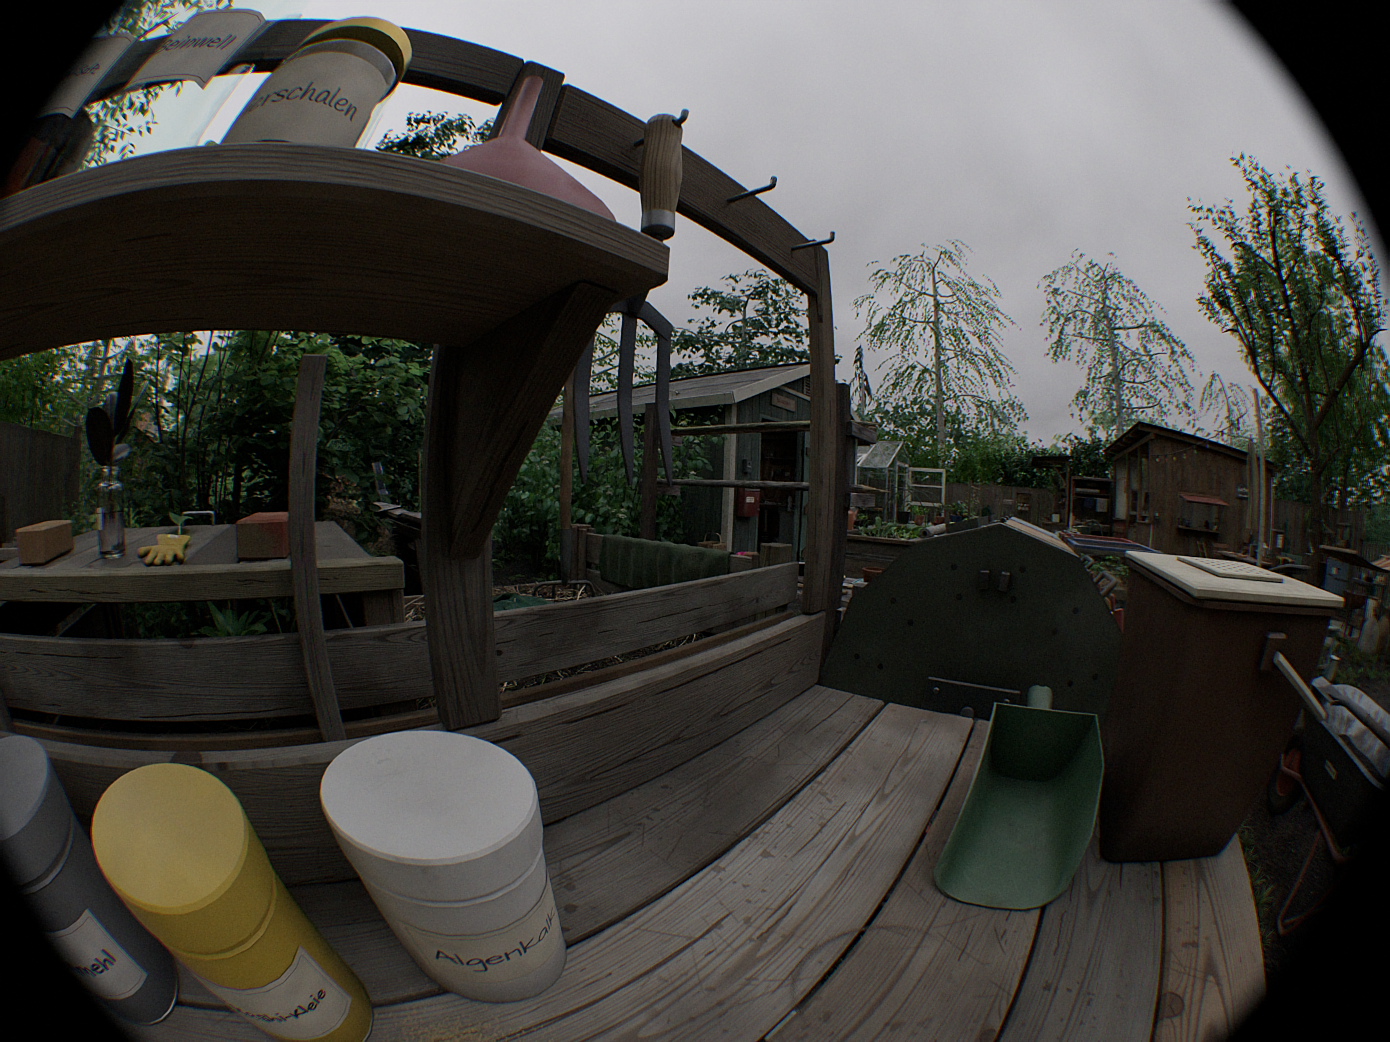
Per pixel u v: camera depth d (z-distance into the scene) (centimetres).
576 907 19.6
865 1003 10.7
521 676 72.4
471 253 11.6
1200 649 11.0
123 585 21.5
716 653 40.5
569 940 16.8
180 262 5.1
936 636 68.2
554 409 917.7
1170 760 11.1
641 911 19.8
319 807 15.5
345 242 8.9
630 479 28.7
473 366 20.3
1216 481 317.9
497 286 14.4
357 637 51.8
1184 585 13.3
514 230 10.7
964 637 64.7
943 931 14.5
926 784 31.4
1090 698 46.9
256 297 9.9
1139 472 504.3
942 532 368.8
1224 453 294.5
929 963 12.2
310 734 44.5
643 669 93.3
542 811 27.1
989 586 62.0
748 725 45.9
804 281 48.0
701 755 39.8
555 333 15.6
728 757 39.4
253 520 53.6
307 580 43.5
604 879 22.6
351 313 14.3
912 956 13.3
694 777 36.0
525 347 16.7
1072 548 227.3
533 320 16.4
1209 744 8.6
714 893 21.7
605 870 23.5
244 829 6.8
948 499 1071.6
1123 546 227.7
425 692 59.5
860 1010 10.2
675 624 99.2
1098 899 9.9
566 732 28.6
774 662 47.5
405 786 13.4
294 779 14.7
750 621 140.2
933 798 29.1
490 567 24.4
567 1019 10.5
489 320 17.9
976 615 63.4
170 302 6.6
